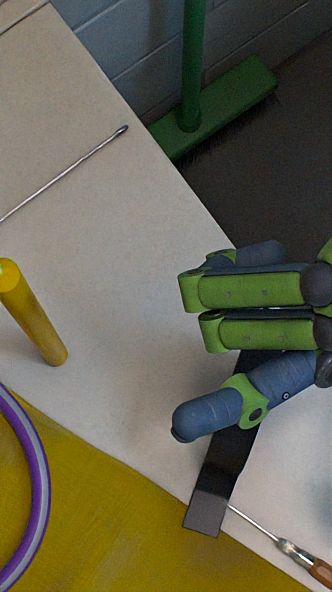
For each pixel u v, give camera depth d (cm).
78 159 85.0
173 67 150.9
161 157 85.0
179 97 164.1
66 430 81.6
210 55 156.3
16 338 82.9
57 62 86.3
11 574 78.7
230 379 50.3
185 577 79.9
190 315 83.1
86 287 83.5
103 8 120.4
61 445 81.5
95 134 85.3
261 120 180.8
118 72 139.2
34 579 79.9
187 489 81.1
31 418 81.7
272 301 49.3
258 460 81.4
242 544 80.2
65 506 80.8
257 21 156.5
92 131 85.4
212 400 49.0
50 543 80.4
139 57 139.3
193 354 82.6
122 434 81.7
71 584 78.7
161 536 80.4
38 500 79.5
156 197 84.5
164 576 80.0
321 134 180.4
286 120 180.8
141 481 80.8
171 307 83.2
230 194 178.9
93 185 84.7
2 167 85.0
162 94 157.7
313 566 78.9
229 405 49.2
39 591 79.7
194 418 48.3
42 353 76.4
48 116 85.6
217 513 80.1
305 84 181.8
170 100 162.7
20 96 85.9
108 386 82.3
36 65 86.3
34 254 83.9
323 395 82.1
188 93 146.6
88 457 81.3
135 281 83.5
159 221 84.2
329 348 48.9
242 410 49.5
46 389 82.3
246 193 178.9
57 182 84.8
